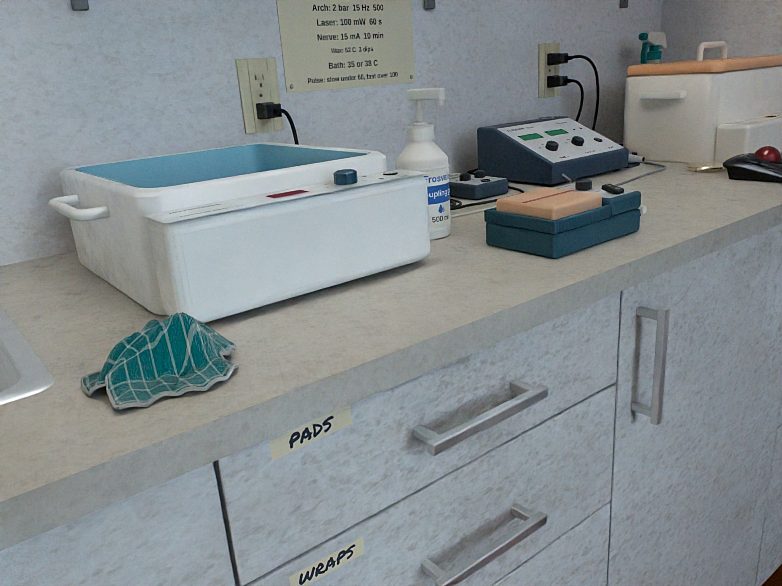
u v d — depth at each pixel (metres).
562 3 1.461
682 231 0.825
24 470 0.402
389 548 0.611
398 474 0.597
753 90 1.313
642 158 1.291
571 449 0.767
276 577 0.535
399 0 1.194
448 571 0.673
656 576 0.989
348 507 0.567
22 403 0.490
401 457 0.594
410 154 0.840
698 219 0.878
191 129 1.014
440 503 0.642
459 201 1.082
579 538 0.823
